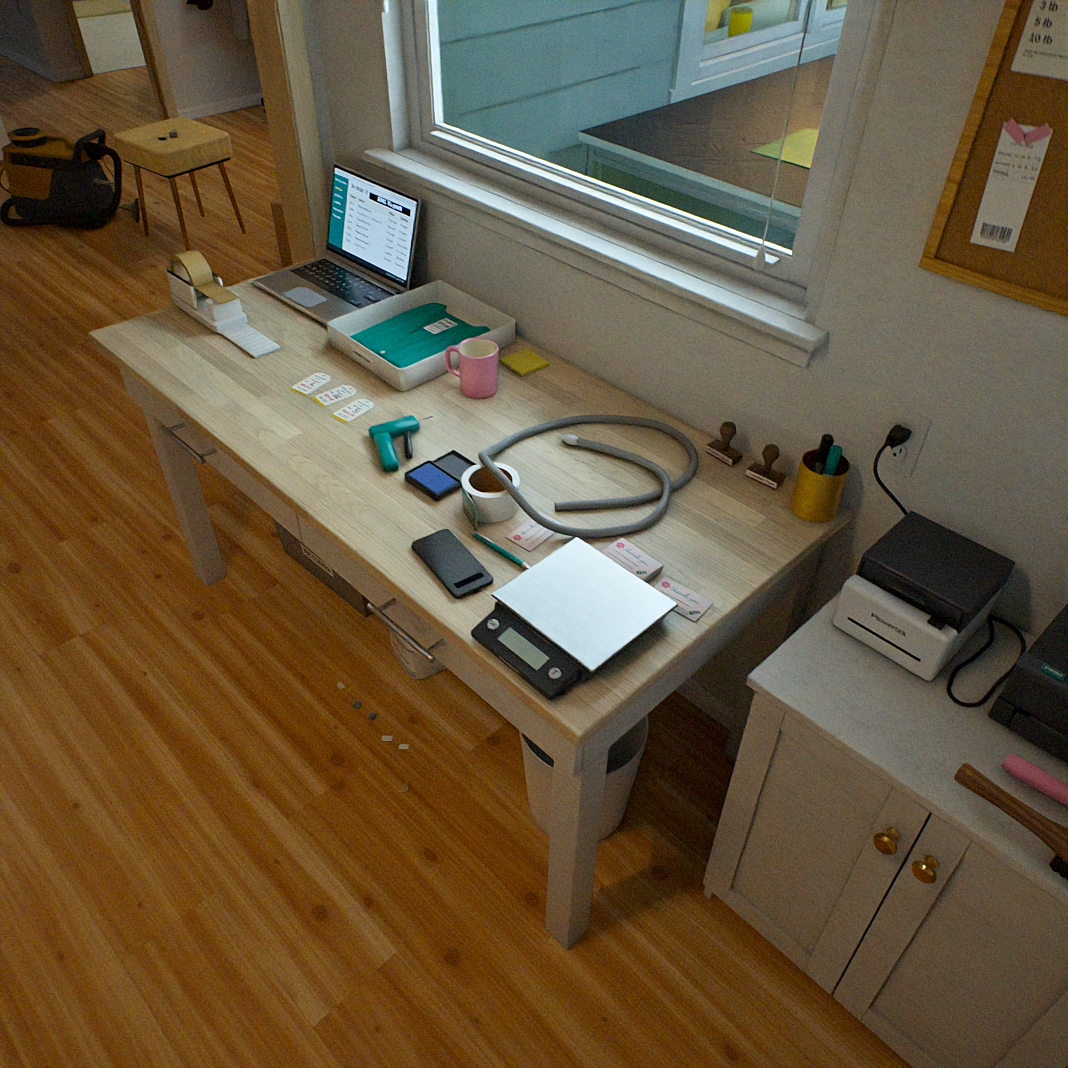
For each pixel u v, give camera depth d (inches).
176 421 75.87
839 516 61.11
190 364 74.70
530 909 70.67
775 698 52.46
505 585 53.41
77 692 86.15
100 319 141.66
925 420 55.06
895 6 46.25
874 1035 64.38
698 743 82.75
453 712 84.94
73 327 139.55
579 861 60.33
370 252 85.52
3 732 82.62
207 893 71.32
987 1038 53.98
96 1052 62.83
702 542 58.85
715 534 59.48
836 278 55.30
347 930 69.23
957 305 50.74
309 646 90.92
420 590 55.03
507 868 73.20
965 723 51.08
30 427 119.12
